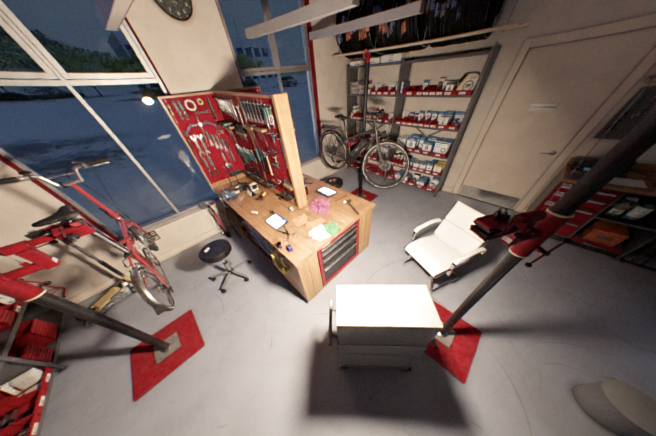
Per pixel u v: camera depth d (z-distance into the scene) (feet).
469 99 9.875
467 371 5.591
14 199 6.364
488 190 11.303
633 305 6.829
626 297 7.031
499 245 9.087
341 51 10.905
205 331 6.993
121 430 5.313
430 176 13.257
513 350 5.955
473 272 8.066
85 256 7.934
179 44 7.225
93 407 5.735
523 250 3.334
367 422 4.975
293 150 6.236
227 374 5.958
